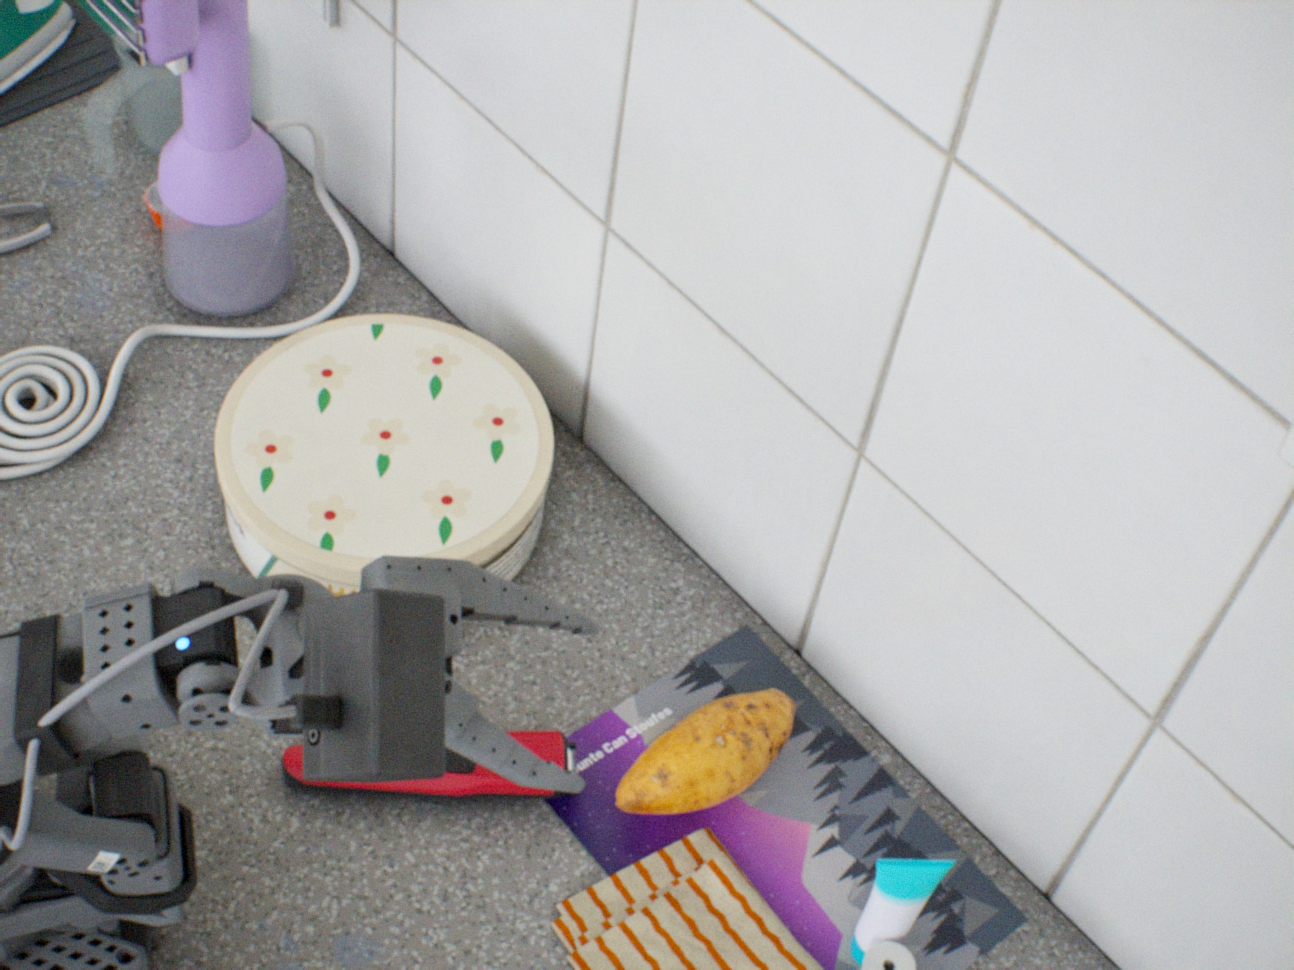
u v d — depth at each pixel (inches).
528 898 38.39
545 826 39.49
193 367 46.32
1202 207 27.48
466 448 42.36
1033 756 37.73
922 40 30.38
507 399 43.42
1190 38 26.13
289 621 28.45
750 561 42.79
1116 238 29.17
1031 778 38.16
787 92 33.72
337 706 25.75
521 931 37.91
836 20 31.76
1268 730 31.82
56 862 30.15
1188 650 32.48
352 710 25.62
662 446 43.39
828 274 35.39
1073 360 31.27
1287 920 33.81
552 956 37.64
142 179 50.31
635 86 37.30
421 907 37.98
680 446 42.75
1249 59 25.51
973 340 33.03
